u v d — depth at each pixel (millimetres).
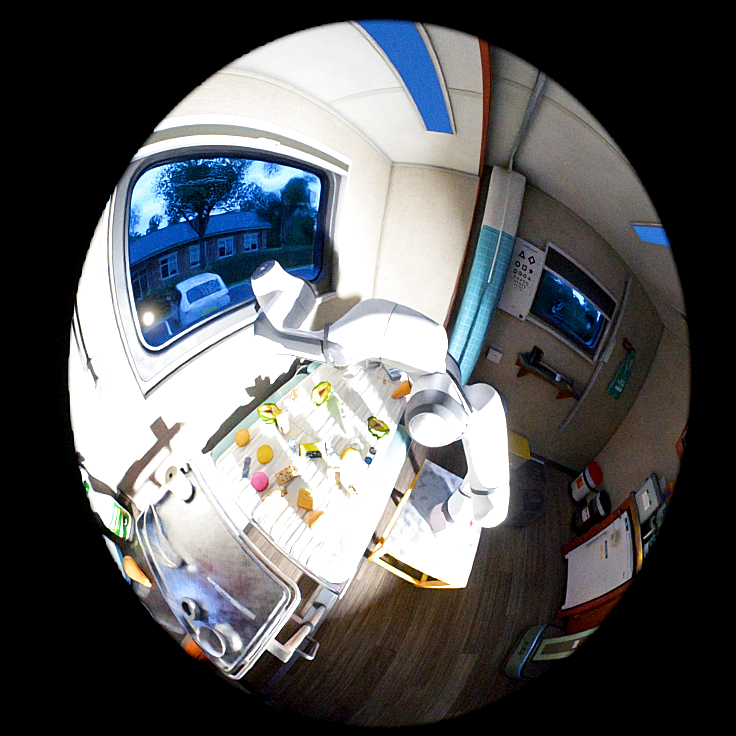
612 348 718
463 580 431
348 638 458
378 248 1351
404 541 562
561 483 1329
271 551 779
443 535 576
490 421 314
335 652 361
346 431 675
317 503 473
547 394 1296
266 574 215
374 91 245
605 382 881
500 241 834
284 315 356
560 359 1120
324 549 376
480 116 253
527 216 814
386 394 893
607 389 880
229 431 624
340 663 299
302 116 293
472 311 1141
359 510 486
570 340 1010
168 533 144
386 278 1459
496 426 317
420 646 425
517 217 738
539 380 1295
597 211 313
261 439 584
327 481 535
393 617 601
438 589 748
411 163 916
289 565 751
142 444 215
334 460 597
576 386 1099
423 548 543
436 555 520
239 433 559
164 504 188
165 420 317
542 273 945
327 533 379
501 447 335
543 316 1075
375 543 987
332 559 361
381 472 596
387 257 1371
